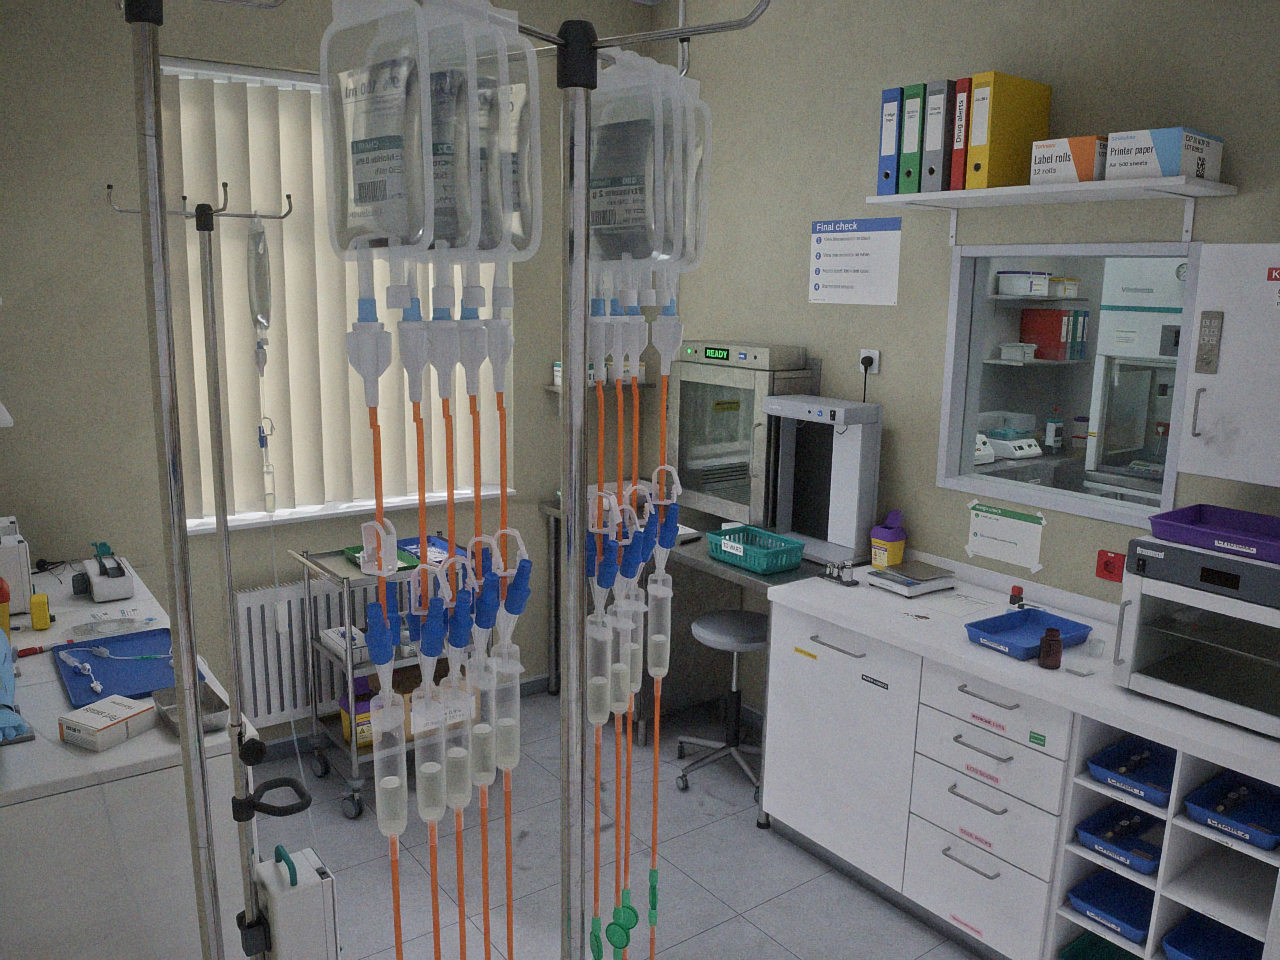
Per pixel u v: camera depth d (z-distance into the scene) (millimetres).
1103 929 2386
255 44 3360
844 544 3570
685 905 2970
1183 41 2537
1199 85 2518
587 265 664
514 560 4346
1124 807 2568
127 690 2257
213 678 2350
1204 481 2619
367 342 529
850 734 2975
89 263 3170
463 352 598
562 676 719
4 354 3066
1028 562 3081
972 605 3015
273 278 3581
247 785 1722
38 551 3216
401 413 3950
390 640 545
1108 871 2575
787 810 3237
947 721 2678
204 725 2049
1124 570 2815
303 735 3880
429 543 3821
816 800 3122
